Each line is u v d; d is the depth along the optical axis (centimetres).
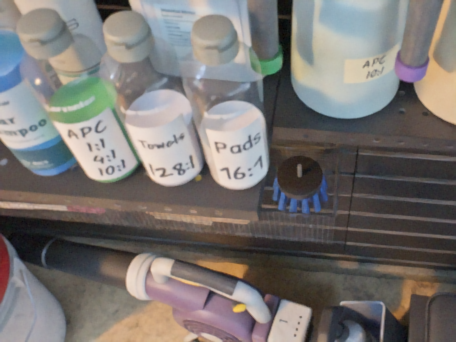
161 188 52.6
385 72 52.7
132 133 45.4
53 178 53.5
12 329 101.6
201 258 133.8
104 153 48.6
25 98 44.8
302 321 104.8
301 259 129.8
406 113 57.4
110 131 47.2
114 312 128.0
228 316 103.0
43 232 134.2
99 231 129.9
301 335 103.2
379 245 120.6
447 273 127.1
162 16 52.7
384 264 128.3
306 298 129.1
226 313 103.2
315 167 84.0
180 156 48.6
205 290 103.8
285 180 82.7
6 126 46.2
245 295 96.4
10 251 103.6
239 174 49.4
